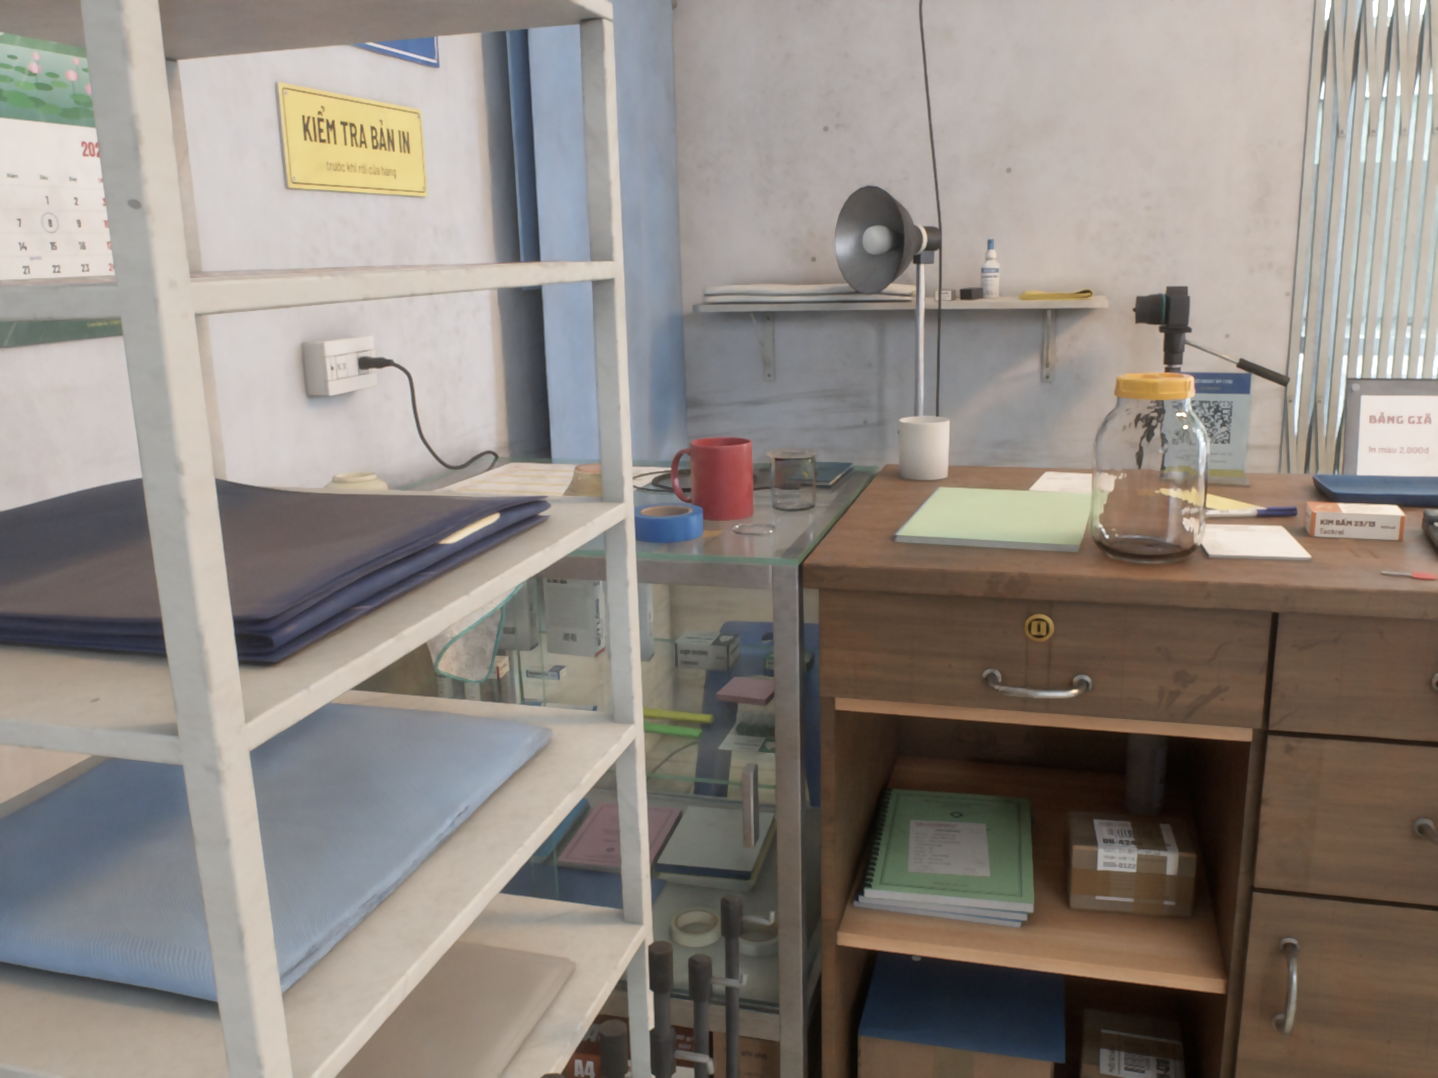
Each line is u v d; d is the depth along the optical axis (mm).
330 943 603
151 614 543
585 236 2281
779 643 1384
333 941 604
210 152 1415
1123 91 2591
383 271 548
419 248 1883
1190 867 1471
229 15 724
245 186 1479
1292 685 1240
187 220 894
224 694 443
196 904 613
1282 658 1237
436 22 769
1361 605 1188
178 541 424
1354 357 2584
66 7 684
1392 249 2516
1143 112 2590
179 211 410
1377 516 1364
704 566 1387
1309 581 1213
